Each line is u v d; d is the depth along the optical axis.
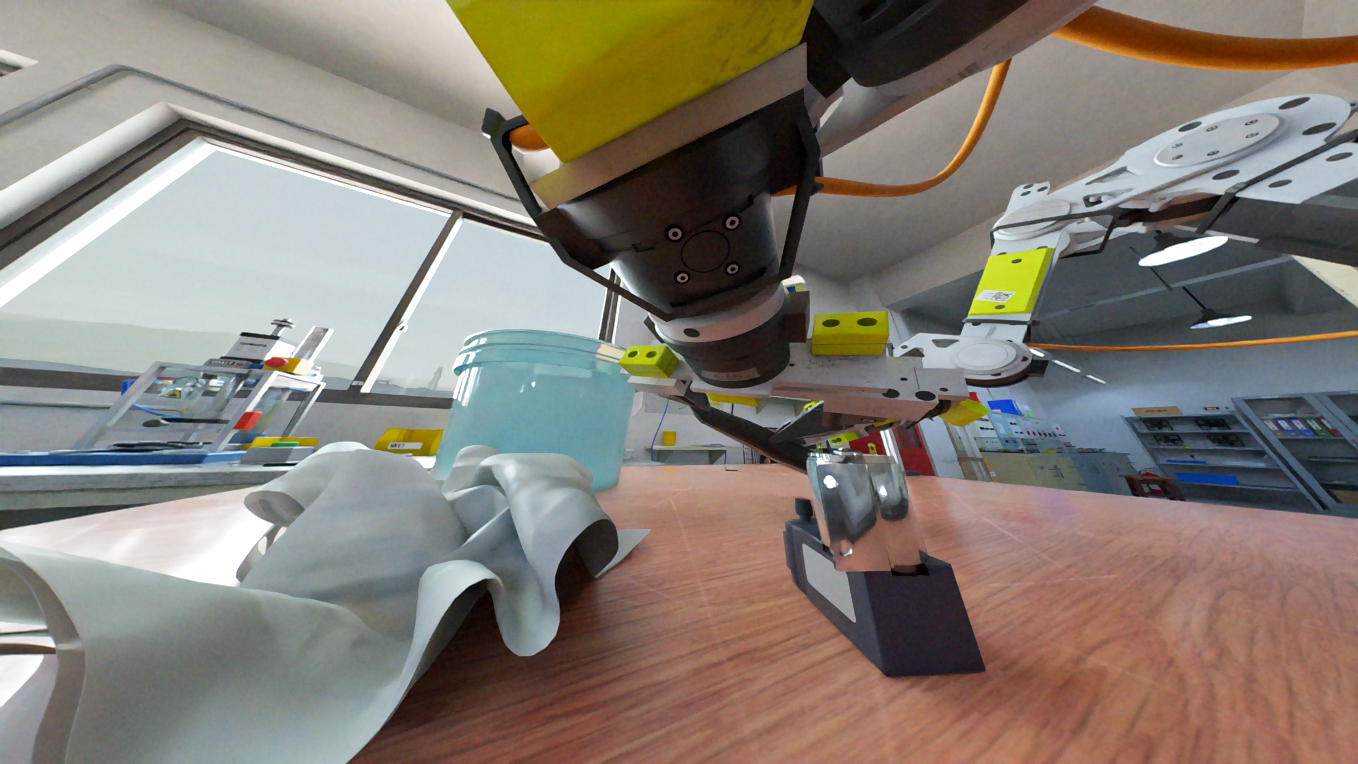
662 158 0.052
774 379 0.138
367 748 0.062
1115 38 0.075
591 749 0.063
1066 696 0.079
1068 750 0.065
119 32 1.241
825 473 0.103
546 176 0.052
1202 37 0.073
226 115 1.299
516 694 0.076
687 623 0.107
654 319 0.112
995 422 3.409
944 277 2.741
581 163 0.051
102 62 1.176
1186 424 4.073
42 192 1.003
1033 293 0.243
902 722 0.070
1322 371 3.421
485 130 0.067
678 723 0.069
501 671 0.083
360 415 1.108
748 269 0.080
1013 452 2.561
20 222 0.970
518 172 0.075
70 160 1.040
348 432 1.075
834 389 0.128
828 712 0.073
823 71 0.073
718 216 0.065
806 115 0.064
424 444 0.941
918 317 4.248
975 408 0.285
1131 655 0.095
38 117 1.035
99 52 1.184
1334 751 0.066
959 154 0.161
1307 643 0.103
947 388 0.123
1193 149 0.199
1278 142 0.181
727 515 0.263
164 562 0.147
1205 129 0.198
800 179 0.072
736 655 0.091
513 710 0.071
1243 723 0.072
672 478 0.508
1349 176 0.162
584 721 0.069
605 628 0.103
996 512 0.297
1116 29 0.074
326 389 1.151
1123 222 0.236
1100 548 0.196
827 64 0.072
